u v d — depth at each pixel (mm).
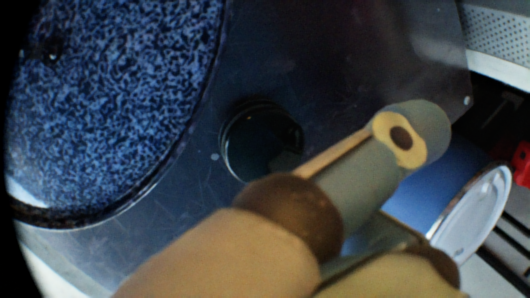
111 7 97
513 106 1132
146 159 147
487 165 641
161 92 135
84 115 112
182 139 148
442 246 701
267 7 266
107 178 137
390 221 54
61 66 92
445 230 676
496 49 402
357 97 363
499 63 413
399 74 378
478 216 746
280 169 308
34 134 95
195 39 134
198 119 146
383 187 50
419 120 62
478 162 683
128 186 148
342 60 331
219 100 286
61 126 105
